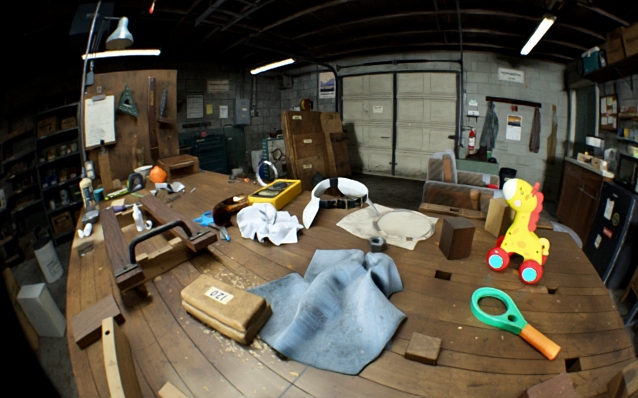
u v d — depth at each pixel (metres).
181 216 0.384
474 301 0.235
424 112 3.867
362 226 0.486
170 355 0.138
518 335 0.172
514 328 0.177
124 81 0.765
